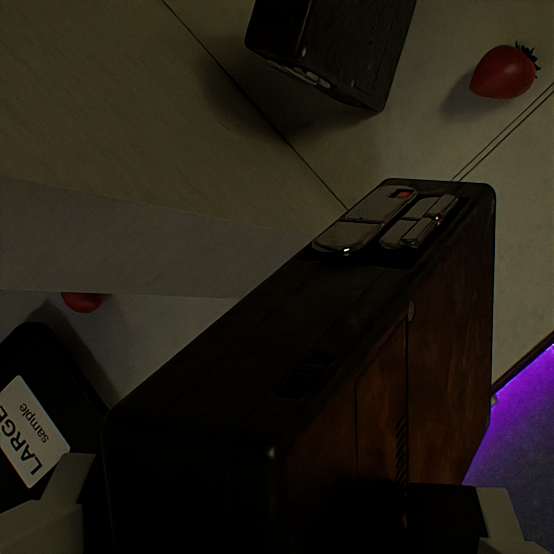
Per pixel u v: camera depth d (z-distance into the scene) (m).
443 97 0.475
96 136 0.289
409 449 0.162
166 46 0.454
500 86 0.442
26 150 0.242
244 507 0.116
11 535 0.135
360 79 0.444
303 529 0.121
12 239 0.247
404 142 0.481
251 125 0.467
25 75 0.281
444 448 0.185
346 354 0.133
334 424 0.128
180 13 0.526
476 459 1.379
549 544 1.341
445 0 0.475
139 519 0.123
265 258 0.380
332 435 0.127
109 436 0.120
